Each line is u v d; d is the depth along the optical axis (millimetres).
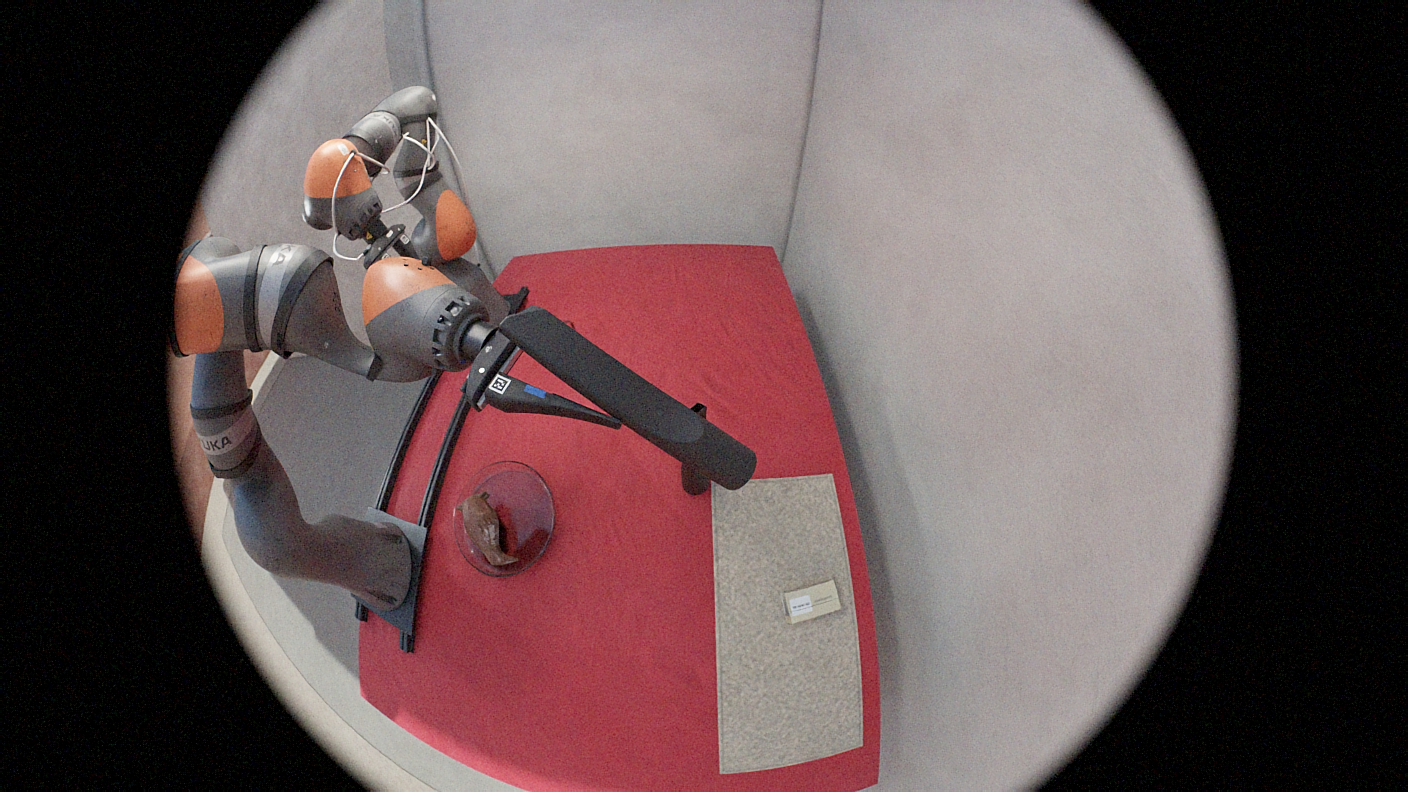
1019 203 328
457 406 723
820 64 950
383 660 248
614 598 492
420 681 259
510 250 1802
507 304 976
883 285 879
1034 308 346
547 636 422
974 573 424
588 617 461
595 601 484
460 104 957
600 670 391
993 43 184
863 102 751
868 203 894
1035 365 353
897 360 828
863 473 1007
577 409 290
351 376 1703
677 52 974
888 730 426
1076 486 234
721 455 334
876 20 474
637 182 1547
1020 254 359
